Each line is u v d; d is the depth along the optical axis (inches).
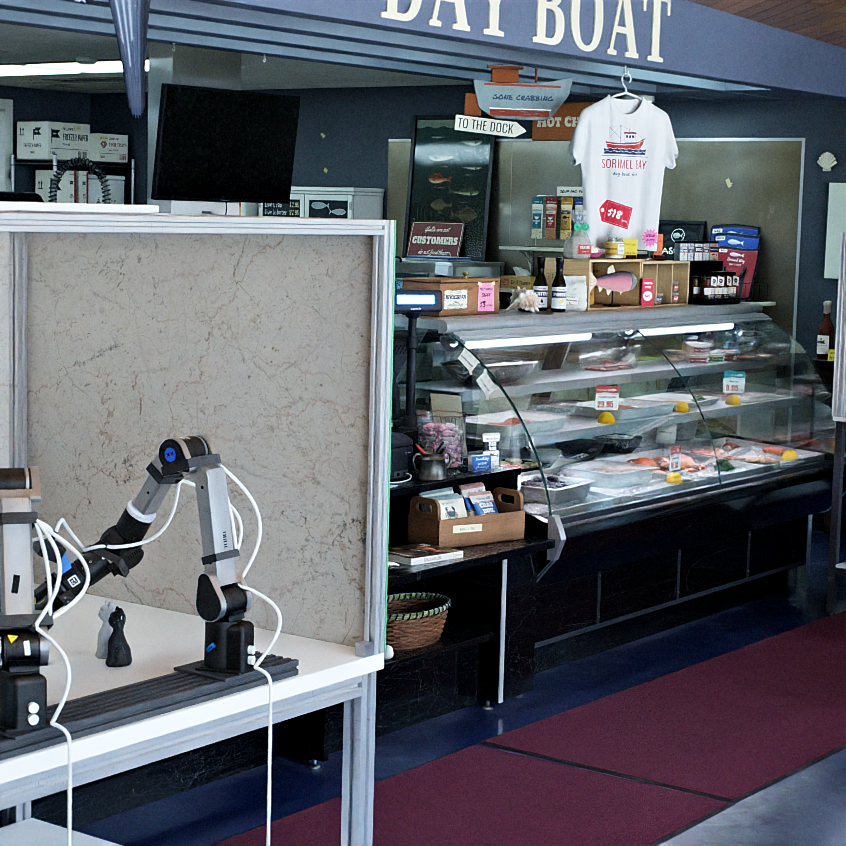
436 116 452.87
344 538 149.18
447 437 244.64
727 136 407.92
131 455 162.52
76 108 520.65
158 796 208.54
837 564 313.69
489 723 243.56
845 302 308.46
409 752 229.57
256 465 154.09
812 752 233.21
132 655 144.71
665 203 418.22
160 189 333.29
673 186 416.69
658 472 303.16
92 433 165.16
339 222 138.35
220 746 214.20
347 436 148.19
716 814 208.71
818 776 224.03
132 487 162.75
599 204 317.54
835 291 395.66
